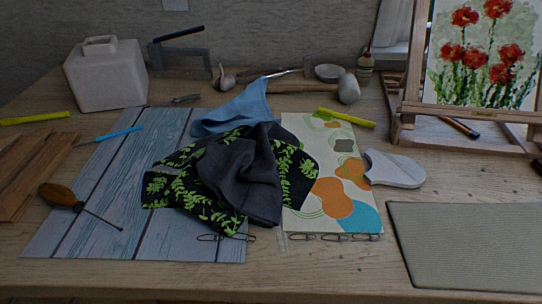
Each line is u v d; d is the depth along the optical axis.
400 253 0.450
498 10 0.596
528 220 0.484
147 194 0.530
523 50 0.591
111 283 0.416
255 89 0.770
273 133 0.633
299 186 0.543
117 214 0.502
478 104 0.603
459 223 0.481
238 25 0.857
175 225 0.486
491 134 0.670
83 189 0.545
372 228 0.480
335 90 0.773
